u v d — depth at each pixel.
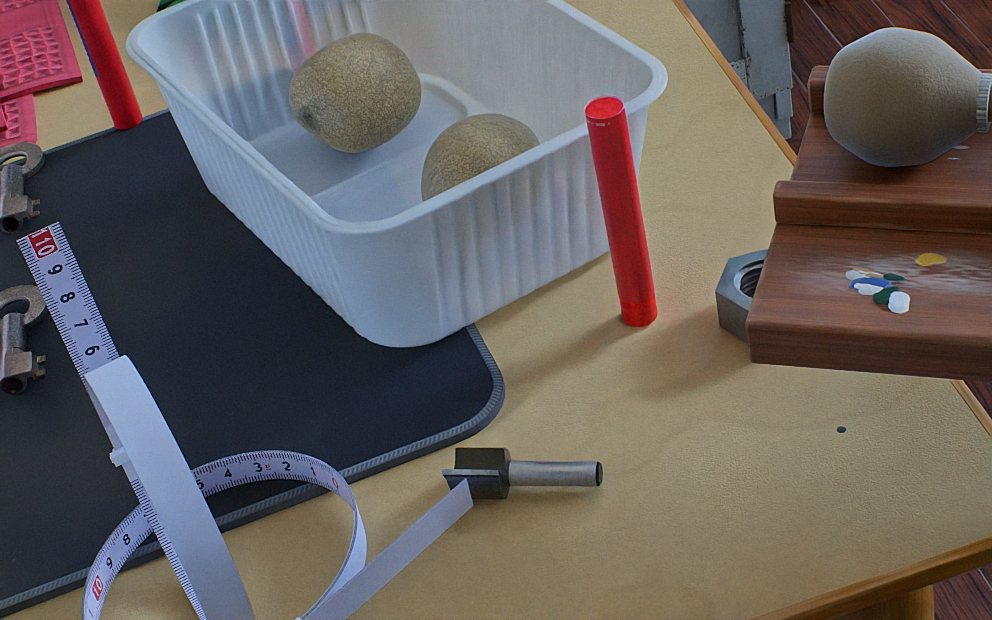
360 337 0.643
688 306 0.630
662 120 0.717
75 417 0.638
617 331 0.627
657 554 0.547
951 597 1.433
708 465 0.571
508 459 0.576
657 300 0.636
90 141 0.775
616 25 0.777
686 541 0.549
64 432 0.633
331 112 0.699
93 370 0.520
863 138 0.521
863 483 0.554
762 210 0.663
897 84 0.512
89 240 0.719
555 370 0.617
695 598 0.531
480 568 0.555
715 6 1.785
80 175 0.756
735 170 0.684
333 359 0.637
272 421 0.618
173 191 0.735
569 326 0.633
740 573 0.535
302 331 0.652
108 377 0.508
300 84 0.707
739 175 0.681
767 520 0.549
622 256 0.606
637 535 0.554
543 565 0.552
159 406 0.635
